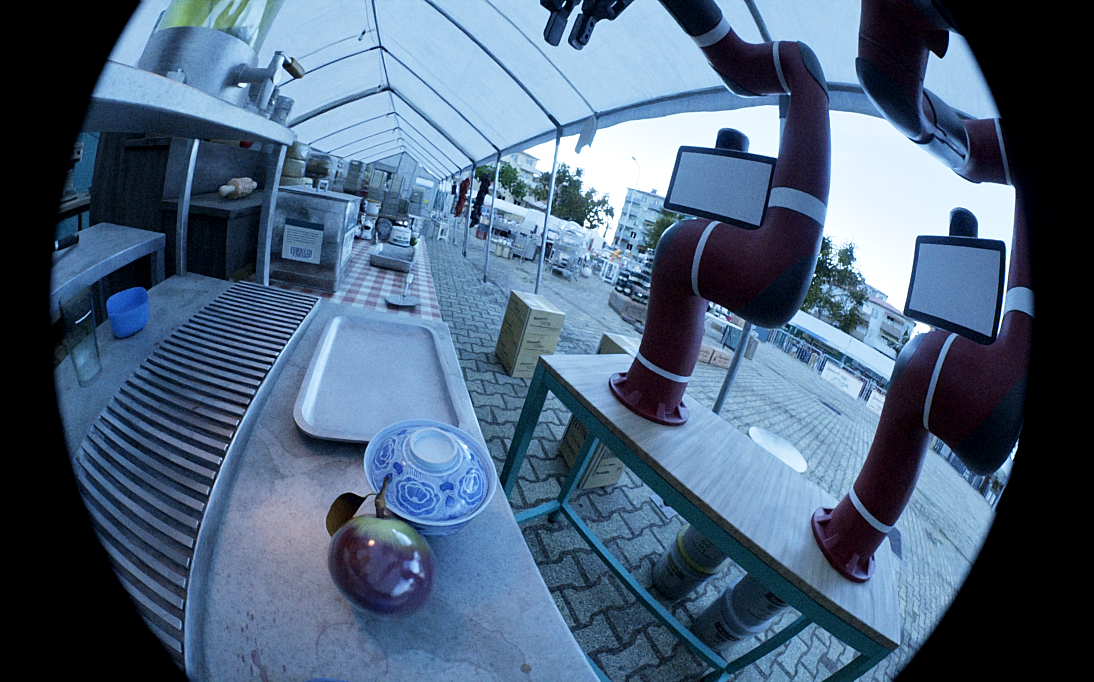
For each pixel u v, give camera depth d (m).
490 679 0.094
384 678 0.068
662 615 0.579
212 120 0.128
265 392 0.227
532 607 0.162
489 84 2.339
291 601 0.082
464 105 3.284
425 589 0.117
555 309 2.235
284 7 0.962
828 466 1.931
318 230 0.588
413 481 0.171
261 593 0.069
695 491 0.356
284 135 0.328
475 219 4.176
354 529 0.122
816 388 6.458
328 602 0.100
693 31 0.330
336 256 0.634
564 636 0.140
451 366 0.487
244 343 0.253
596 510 1.183
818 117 0.239
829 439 2.692
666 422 0.531
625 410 0.550
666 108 1.310
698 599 0.729
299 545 0.126
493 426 1.562
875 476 0.191
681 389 0.561
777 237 0.324
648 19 0.871
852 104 0.435
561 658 0.120
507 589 0.173
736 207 0.471
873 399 4.704
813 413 3.739
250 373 0.218
